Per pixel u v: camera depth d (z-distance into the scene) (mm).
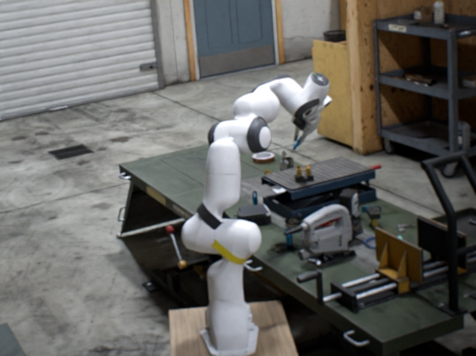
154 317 3835
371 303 2613
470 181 2530
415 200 4886
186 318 2869
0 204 5554
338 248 2935
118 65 8221
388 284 2723
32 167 6288
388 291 2677
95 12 8052
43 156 6542
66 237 4878
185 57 8573
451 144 5080
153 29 8285
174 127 6979
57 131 7239
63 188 5741
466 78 5243
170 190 3827
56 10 7898
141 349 3573
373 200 3455
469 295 2601
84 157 6403
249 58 8870
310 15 9070
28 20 7813
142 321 3810
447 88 5290
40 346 3684
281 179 3416
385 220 3244
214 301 2680
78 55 8053
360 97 5672
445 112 5980
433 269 2793
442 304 2544
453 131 5046
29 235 4967
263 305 2903
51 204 5453
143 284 4152
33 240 4885
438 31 5017
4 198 5663
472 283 2682
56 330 3810
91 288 4193
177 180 3953
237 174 2653
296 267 2924
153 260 4443
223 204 2636
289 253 3041
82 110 7895
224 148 2649
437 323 2469
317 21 9118
